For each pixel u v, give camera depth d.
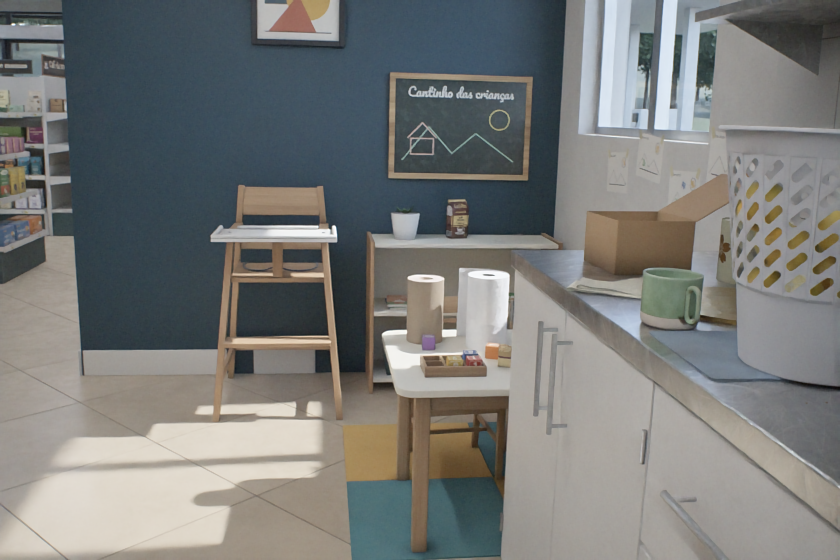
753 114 2.023
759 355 0.983
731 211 1.008
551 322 1.589
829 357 0.925
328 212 3.651
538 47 3.617
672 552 1.031
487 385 2.132
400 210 3.550
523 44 3.606
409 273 3.733
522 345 1.820
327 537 2.311
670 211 1.736
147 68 3.427
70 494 2.515
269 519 2.405
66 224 7.654
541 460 1.660
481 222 3.749
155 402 3.346
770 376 0.969
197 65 3.450
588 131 3.440
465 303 2.586
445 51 3.570
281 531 2.337
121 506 2.451
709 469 0.933
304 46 3.490
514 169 3.707
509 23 3.579
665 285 1.172
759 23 1.696
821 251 0.973
